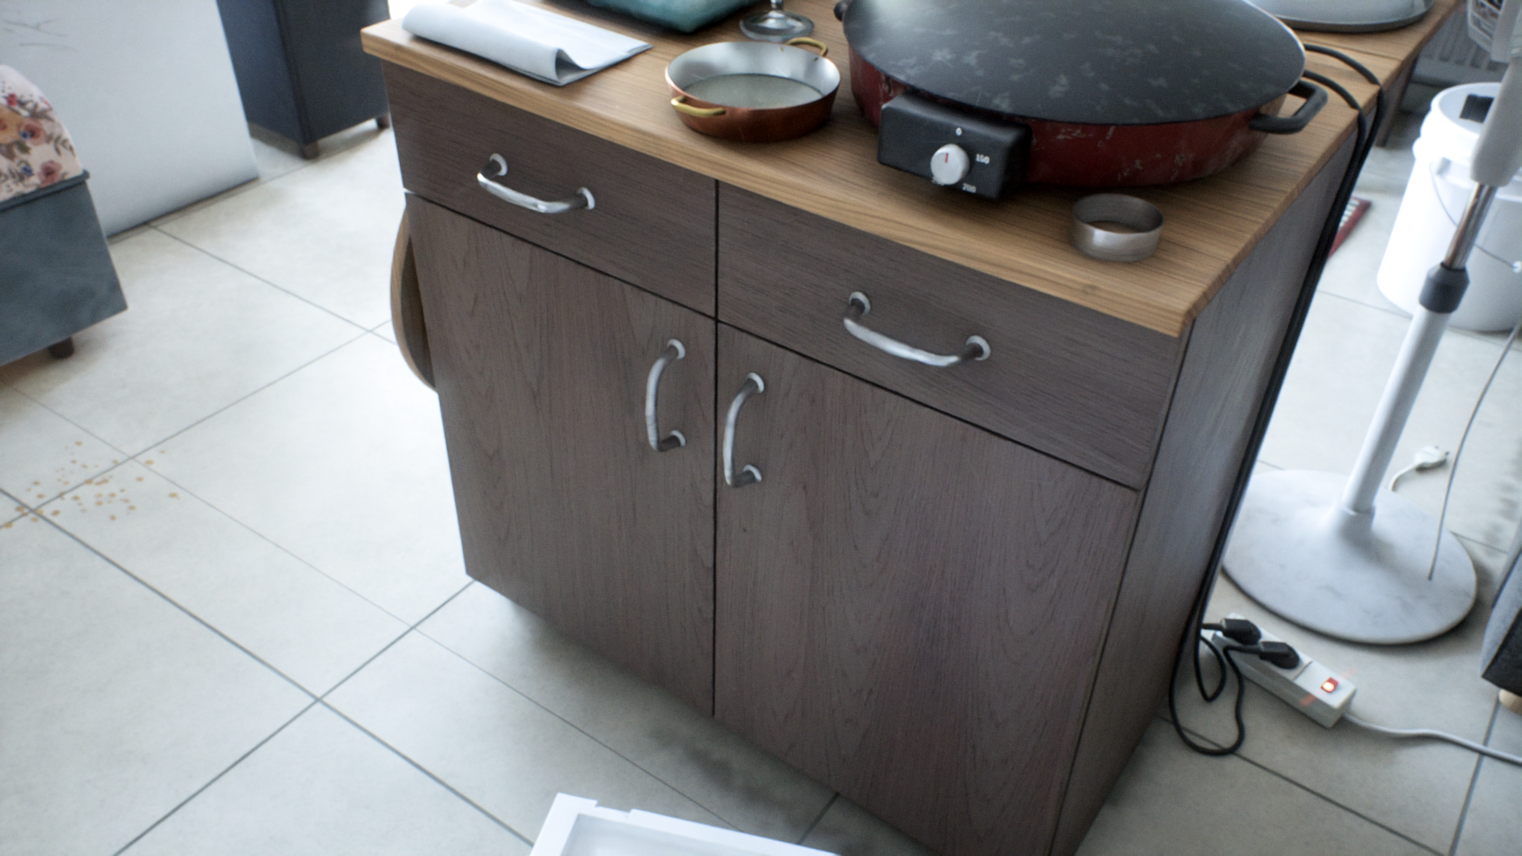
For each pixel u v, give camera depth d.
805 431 1.160
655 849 1.109
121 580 1.742
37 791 1.474
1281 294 1.182
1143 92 0.951
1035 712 1.167
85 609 1.697
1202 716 1.617
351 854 1.417
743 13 1.300
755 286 1.106
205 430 2.008
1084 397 0.964
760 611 1.335
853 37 1.048
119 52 2.356
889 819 1.383
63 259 2.060
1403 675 1.688
